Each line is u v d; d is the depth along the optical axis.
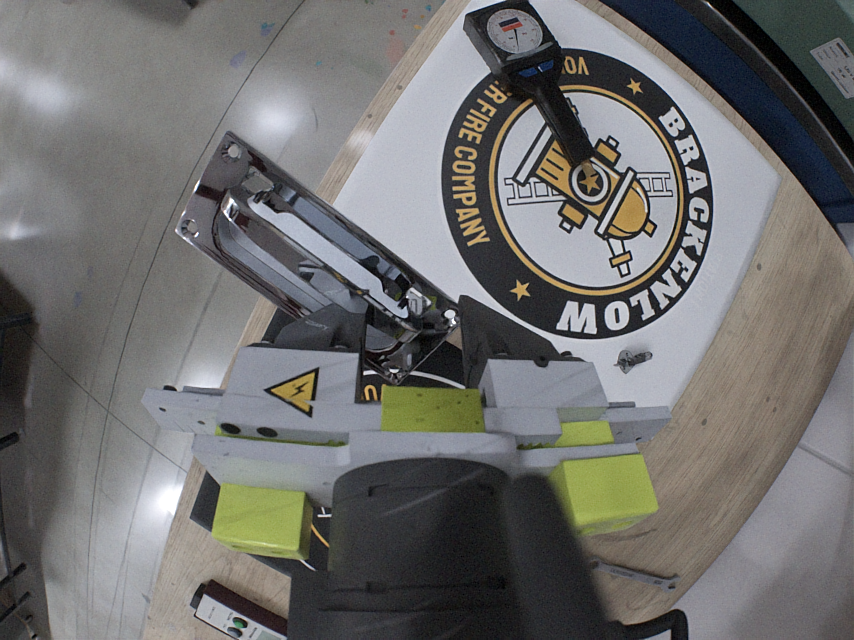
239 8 1.079
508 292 0.346
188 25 1.081
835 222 0.423
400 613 0.068
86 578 1.496
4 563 1.548
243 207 0.140
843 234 0.424
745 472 0.381
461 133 0.323
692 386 0.361
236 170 0.157
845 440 0.311
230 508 0.107
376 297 0.206
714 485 0.382
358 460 0.098
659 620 0.077
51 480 1.385
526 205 0.333
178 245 1.216
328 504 0.126
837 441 0.323
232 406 0.108
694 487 0.382
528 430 0.115
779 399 0.367
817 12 0.188
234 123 1.154
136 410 1.312
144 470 1.355
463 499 0.091
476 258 0.341
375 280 0.201
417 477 0.093
